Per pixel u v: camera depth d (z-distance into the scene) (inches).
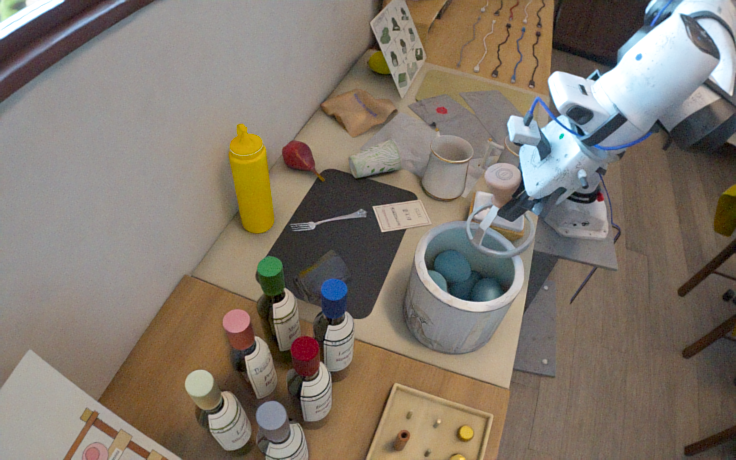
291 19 37.07
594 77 20.55
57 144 18.68
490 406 28.10
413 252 37.19
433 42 64.40
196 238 34.10
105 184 22.78
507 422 57.93
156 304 31.10
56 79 17.36
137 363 28.33
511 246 30.10
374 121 47.99
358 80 54.14
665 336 67.50
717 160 103.21
